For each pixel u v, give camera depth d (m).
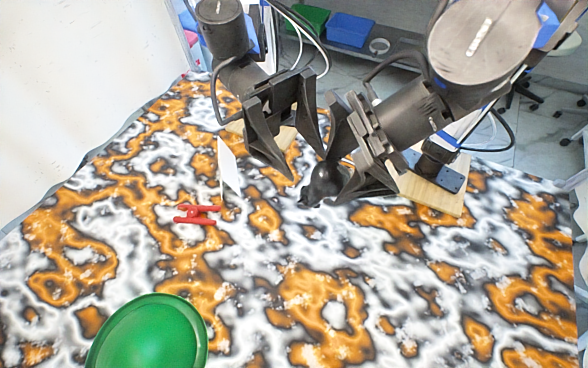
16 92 0.626
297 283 0.612
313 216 0.702
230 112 0.918
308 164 0.793
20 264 0.648
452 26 0.170
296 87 0.348
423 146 0.648
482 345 0.541
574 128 2.016
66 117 0.740
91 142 0.826
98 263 0.646
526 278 0.608
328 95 0.276
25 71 0.625
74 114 0.748
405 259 0.637
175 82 1.777
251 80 0.349
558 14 0.196
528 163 1.852
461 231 0.672
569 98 2.193
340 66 2.482
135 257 0.652
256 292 0.603
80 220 0.708
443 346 0.541
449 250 0.646
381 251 0.648
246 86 0.350
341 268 0.628
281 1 2.788
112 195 0.748
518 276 0.611
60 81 0.686
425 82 0.243
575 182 0.697
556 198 0.717
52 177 0.753
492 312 0.573
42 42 0.623
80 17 0.683
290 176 0.360
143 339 0.454
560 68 2.151
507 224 0.679
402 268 0.626
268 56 0.670
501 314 0.570
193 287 0.612
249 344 0.549
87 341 0.558
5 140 0.630
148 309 0.547
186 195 0.744
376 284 0.608
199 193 0.746
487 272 0.617
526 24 0.153
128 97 0.888
